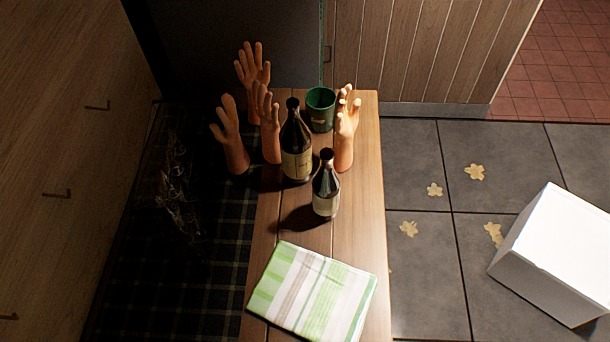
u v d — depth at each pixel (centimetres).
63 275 71.2
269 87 124.7
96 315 79.5
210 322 78.2
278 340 76.2
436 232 185.7
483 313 164.3
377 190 94.7
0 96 55.9
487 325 161.6
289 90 114.3
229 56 115.1
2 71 56.1
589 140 214.3
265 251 86.6
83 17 74.7
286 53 113.2
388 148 214.2
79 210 75.6
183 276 83.6
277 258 83.8
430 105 218.7
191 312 79.4
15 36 58.2
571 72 245.5
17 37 58.6
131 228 90.4
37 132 63.7
